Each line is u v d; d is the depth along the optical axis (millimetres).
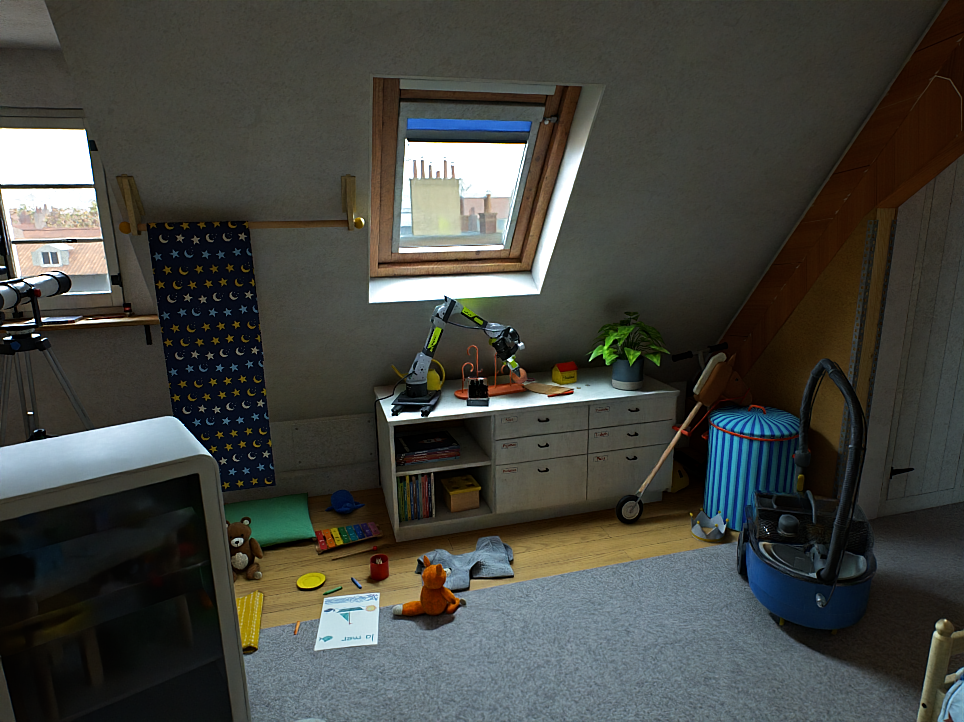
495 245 2827
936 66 2149
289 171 2069
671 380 3730
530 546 2693
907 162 2282
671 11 1943
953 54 2090
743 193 2641
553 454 2795
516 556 2616
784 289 2930
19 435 3157
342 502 2993
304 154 2034
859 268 2525
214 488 1494
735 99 2257
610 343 2806
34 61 2825
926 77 2187
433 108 2187
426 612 2231
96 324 2963
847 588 1966
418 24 1799
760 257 3007
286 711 1811
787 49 2145
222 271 2115
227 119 1885
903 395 2759
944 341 2754
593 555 2614
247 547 2518
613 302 3015
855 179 2504
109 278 3124
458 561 2570
